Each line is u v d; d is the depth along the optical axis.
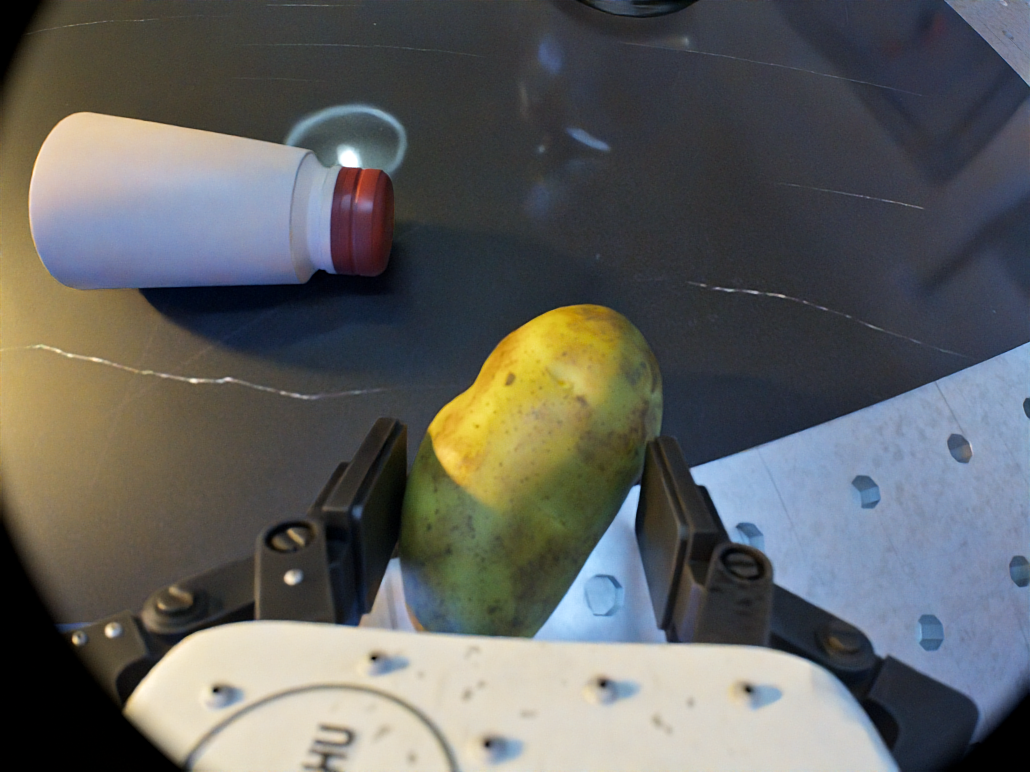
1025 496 0.187
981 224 0.256
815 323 0.213
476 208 0.221
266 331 0.183
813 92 0.292
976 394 0.208
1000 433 0.200
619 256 0.218
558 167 0.238
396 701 0.057
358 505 0.102
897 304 0.223
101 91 0.233
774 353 0.203
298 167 0.164
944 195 0.263
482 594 0.116
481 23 0.286
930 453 0.193
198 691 0.054
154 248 0.151
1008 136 0.302
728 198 0.241
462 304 0.198
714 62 0.293
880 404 0.201
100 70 0.240
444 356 0.187
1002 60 0.353
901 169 0.268
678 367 0.195
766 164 0.256
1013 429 0.202
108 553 0.140
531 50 0.279
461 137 0.241
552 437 0.129
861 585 0.166
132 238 0.147
